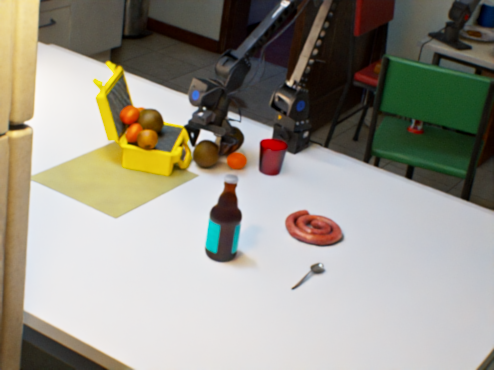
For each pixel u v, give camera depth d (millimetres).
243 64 2655
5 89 1623
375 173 2874
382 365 2036
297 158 2893
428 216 2672
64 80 3183
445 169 3656
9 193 1734
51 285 2130
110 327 2023
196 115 2597
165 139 2720
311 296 2232
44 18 4738
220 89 2638
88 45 5086
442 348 2122
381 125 3925
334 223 2507
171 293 2165
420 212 2687
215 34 5864
